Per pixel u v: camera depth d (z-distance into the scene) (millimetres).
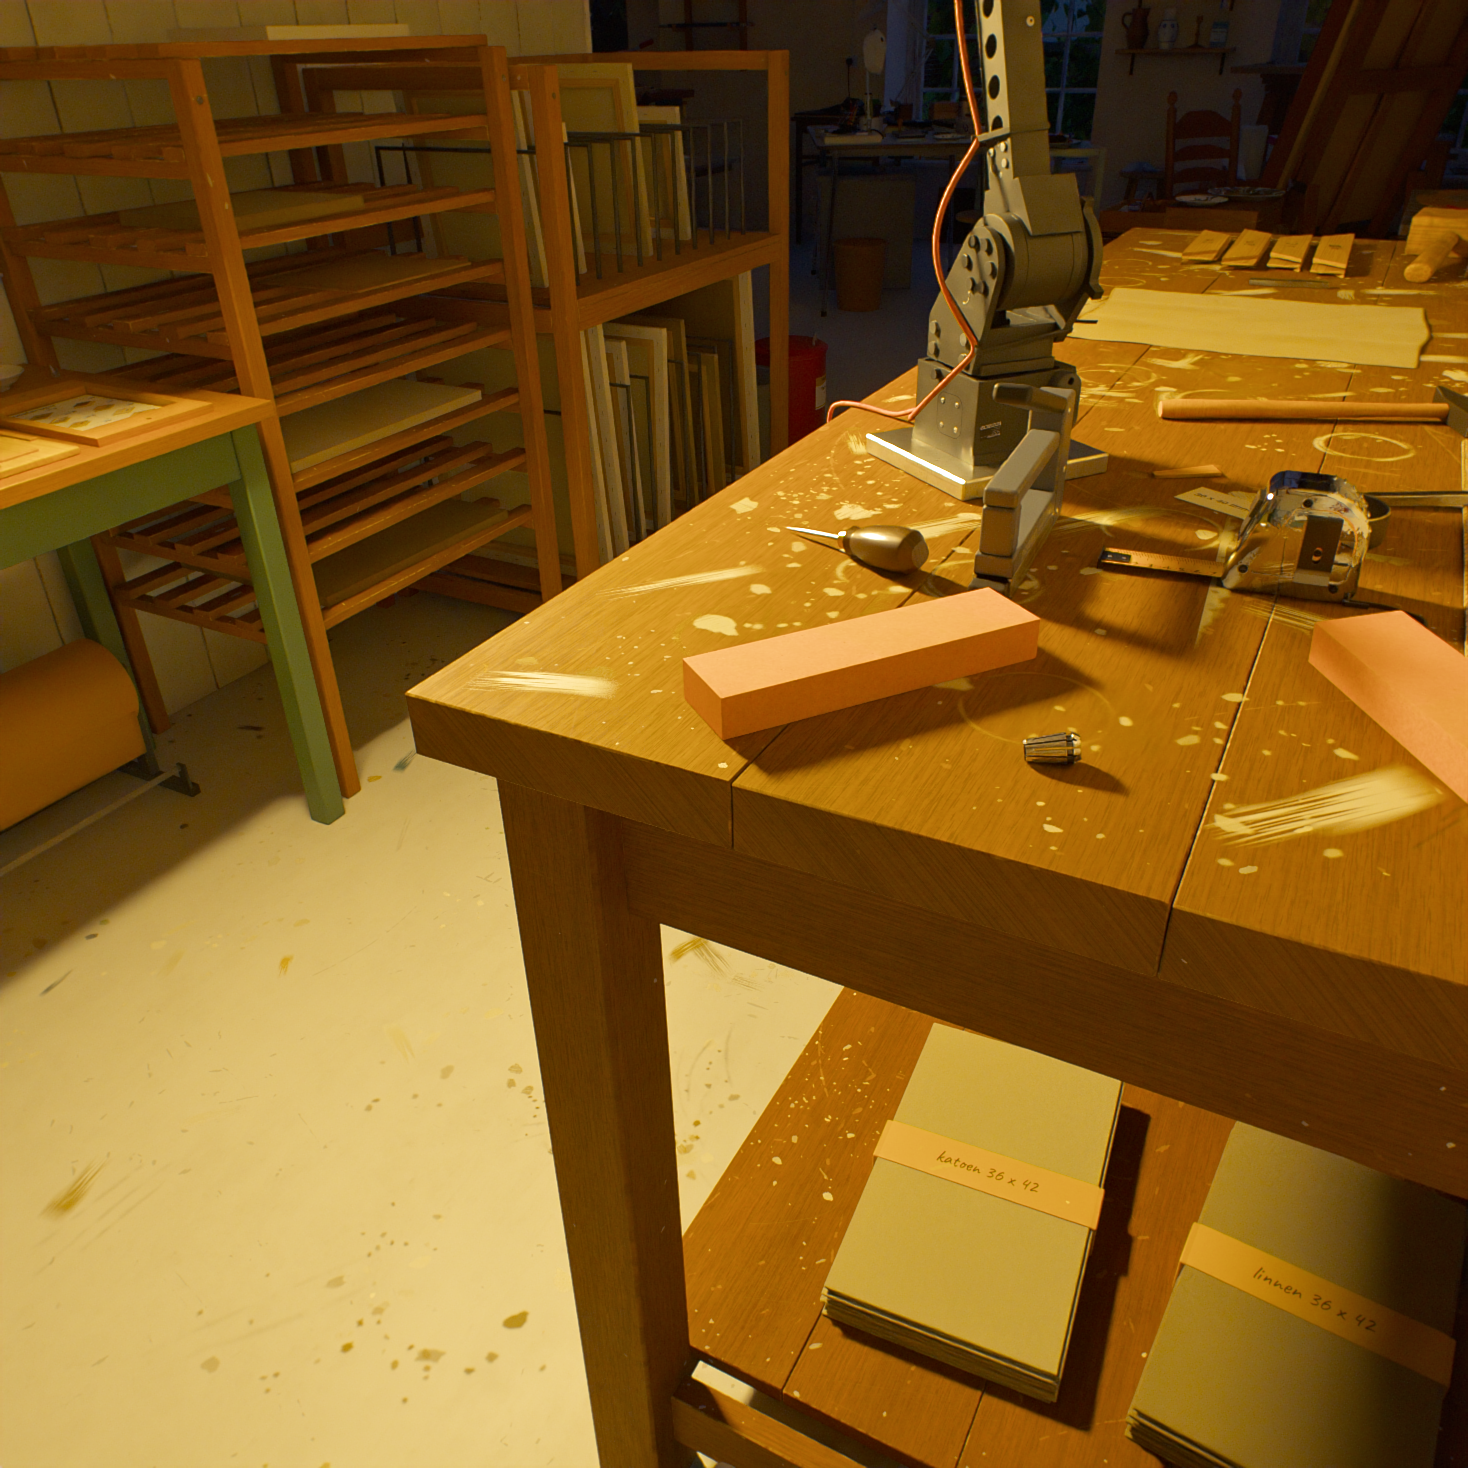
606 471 2696
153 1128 1523
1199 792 572
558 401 2572
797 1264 1137
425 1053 1626
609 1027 785
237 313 1730
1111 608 752
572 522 2575
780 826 586
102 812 2033
